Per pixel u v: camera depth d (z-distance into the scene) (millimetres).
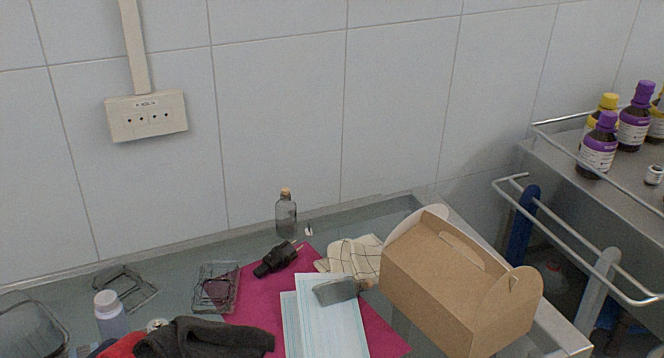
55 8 796
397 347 819
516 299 775
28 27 795
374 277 927
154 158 979
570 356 816
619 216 1042
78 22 818
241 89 979
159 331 747
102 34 839
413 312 850
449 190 1336
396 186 1257
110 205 992
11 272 981
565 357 812
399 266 847
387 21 1028
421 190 1171
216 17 896
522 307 792
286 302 890
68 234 988
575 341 836
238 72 960
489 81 1207
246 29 926
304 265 966
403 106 1146
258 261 973
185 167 1014
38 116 863
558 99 1327
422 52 1096
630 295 1058
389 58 1071
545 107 1323
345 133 1122
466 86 1188
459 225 1072
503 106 1264
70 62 842
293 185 1136
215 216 1097
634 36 1321
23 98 841
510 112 1283
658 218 1036
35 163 899
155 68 898
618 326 1173
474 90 1203
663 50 1391
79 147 914
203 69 932
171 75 915
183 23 880
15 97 836
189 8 871
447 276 807
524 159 1270
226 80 959
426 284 811
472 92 1204
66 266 1019
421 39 1079
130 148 951
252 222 1142
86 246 1015
